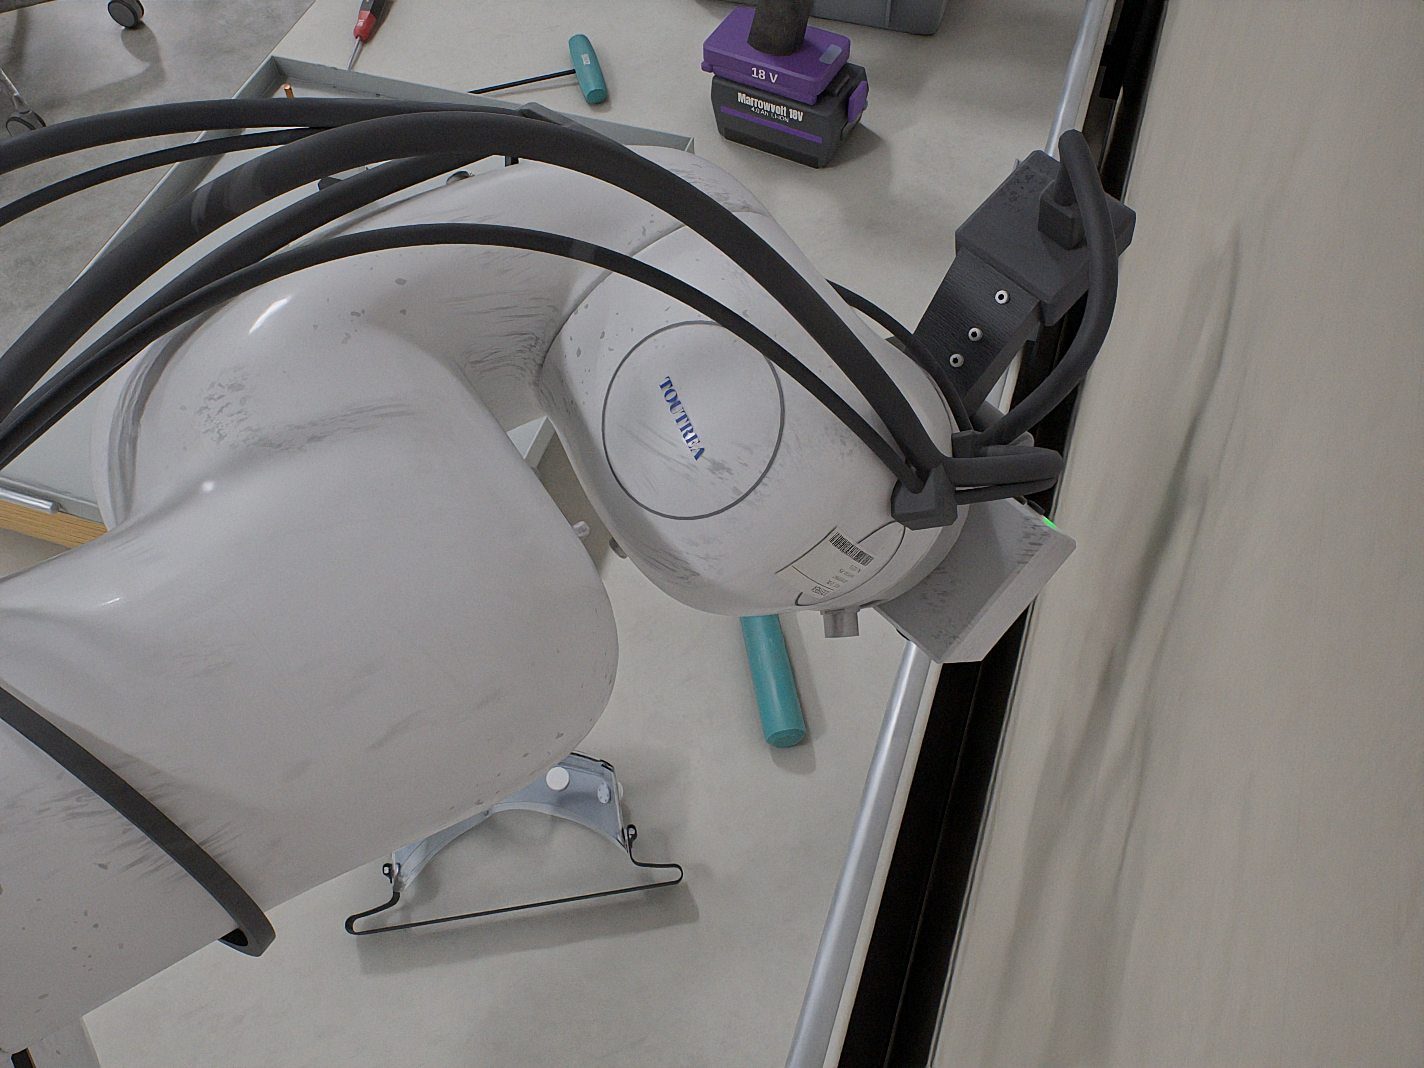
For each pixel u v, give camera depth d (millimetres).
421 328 272
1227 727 227
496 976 726
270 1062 702
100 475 257
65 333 200
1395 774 142
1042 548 364
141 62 2734
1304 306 255
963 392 366
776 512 268
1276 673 204
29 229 2439
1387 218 209
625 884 755
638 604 866
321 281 260
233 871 223
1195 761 246
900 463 271
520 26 1248
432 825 250
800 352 269
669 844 769
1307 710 182
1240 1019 175
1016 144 1131
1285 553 218
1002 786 738
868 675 831
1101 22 1125
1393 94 227
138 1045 709
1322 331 234
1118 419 608
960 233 359
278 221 263
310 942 740
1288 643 201
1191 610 291
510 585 241
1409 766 139
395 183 280
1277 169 333
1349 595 176
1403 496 164
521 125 204
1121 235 351
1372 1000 132
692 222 224
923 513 278
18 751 204
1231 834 205
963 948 712
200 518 232
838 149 1132
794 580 284
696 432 269
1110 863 311
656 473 274
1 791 202
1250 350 303
